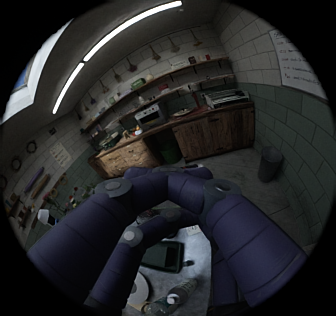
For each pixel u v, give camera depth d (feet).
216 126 4.804
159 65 4.487
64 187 5.427
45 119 3.551
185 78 4.915
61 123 5.684
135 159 7.006
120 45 2.732
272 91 1.955
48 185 4.101
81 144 7.778
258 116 3.661
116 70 4.639
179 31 2.767
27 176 2.468
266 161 2.819
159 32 2.699
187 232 1.172
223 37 2.315
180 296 0.307
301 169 1.487
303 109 0.921
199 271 0.706
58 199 4.625
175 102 6.040
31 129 2.529
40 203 3.044
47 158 4.360
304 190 1.286
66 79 2.485
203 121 4.740
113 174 8.628
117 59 4.023
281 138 2.412
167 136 7.710
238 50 2.231
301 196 1.399
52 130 4.812
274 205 2.469
